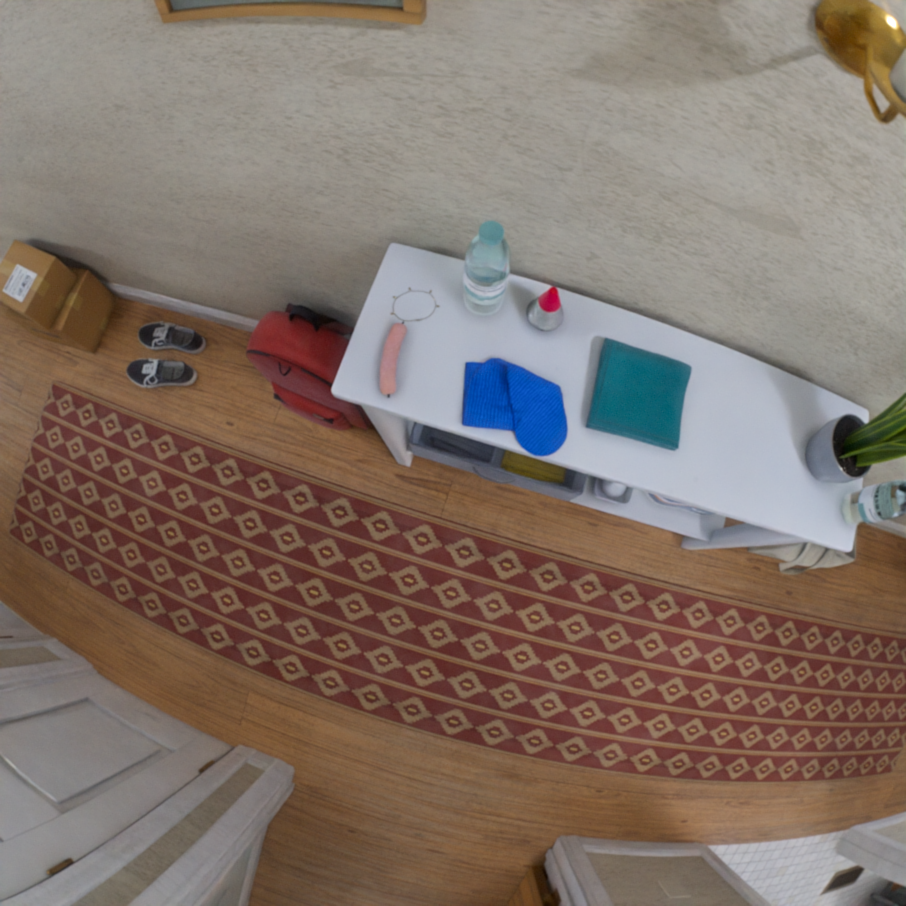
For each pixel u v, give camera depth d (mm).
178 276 1469
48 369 1732
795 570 1554
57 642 1504
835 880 1248
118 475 1648
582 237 806
